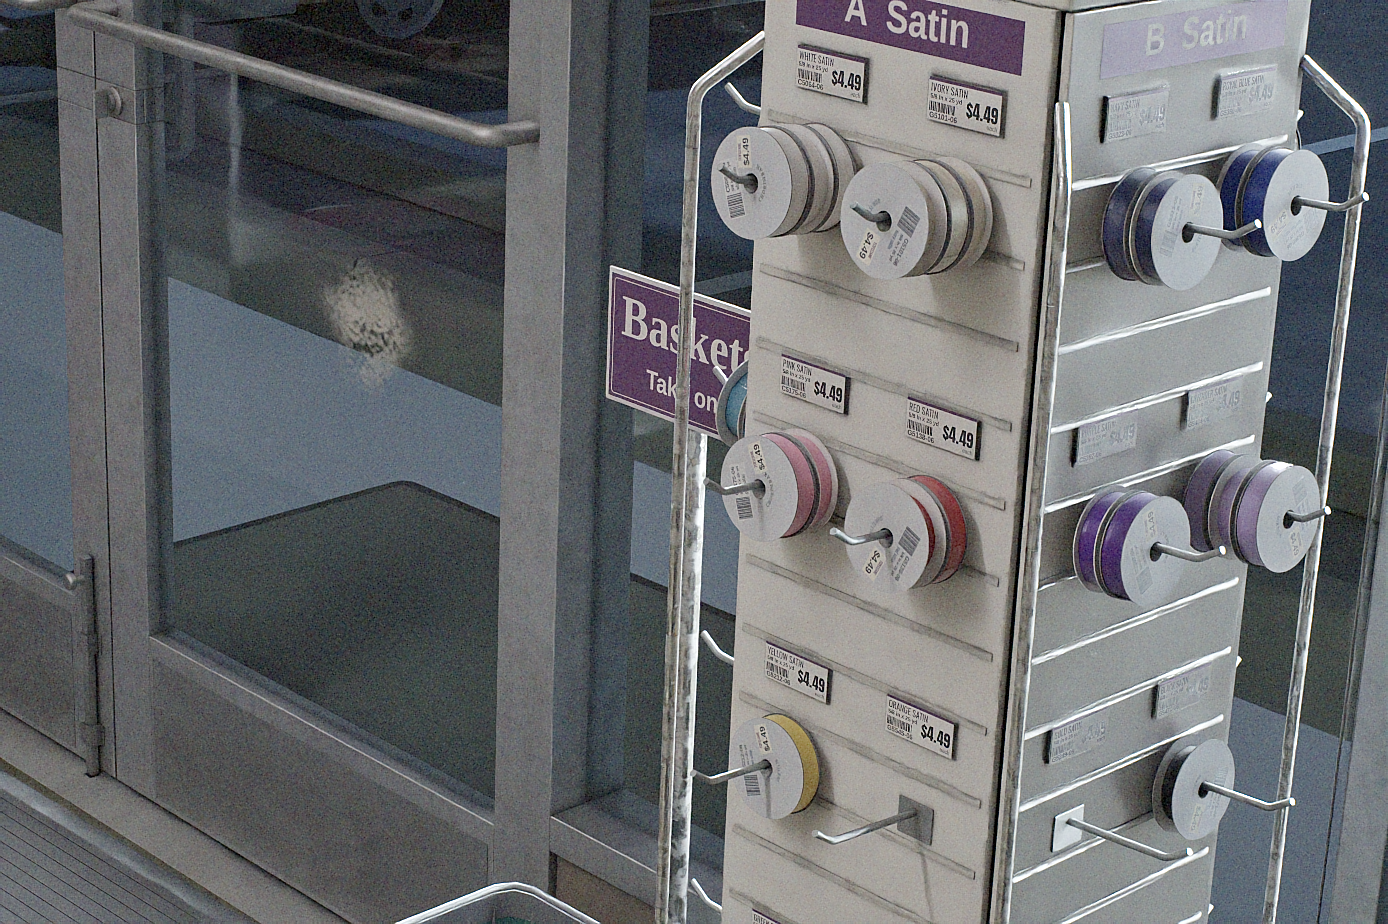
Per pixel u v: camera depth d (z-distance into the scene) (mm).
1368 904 2441
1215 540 1981
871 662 2017
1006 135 1828
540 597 3184
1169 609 2028
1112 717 2017
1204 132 1905
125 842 3886
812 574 2042
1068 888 2036
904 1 1867
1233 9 1890
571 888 3272
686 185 2004
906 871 2034
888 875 2049
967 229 1821
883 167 1813
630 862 3164
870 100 1908
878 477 1974
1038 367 1854
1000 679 1931
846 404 1982
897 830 2033
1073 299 1852
